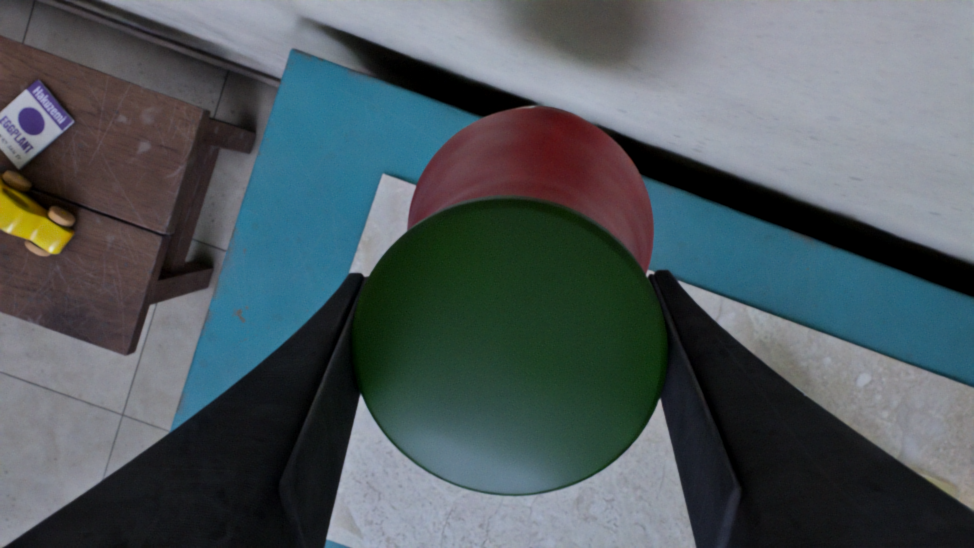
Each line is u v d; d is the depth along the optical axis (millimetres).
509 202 108
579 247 108
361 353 117
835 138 311
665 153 519
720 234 492
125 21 1145
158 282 1135
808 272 495
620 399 113
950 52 186
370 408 120
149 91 887
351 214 493
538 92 459
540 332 111
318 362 108
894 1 170
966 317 497
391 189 489
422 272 111
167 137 893
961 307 496
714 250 494
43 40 1319
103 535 76
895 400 503
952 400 503
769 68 251
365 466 512
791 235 492
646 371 112
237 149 1267
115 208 904
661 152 521
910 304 497
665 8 230
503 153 165
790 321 497
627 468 511
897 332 499
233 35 775
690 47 259
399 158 488
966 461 508
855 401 503
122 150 896
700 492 96
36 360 1390
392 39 458
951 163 285
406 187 489
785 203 549
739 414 92
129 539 75
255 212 494
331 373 106
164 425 1403
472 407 116
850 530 74
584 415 114
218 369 507
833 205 480
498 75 451
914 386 502
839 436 87
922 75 208
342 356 113
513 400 114
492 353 113
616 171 182
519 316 110
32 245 877
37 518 1428
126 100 888
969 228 395
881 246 592
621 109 417
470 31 359
